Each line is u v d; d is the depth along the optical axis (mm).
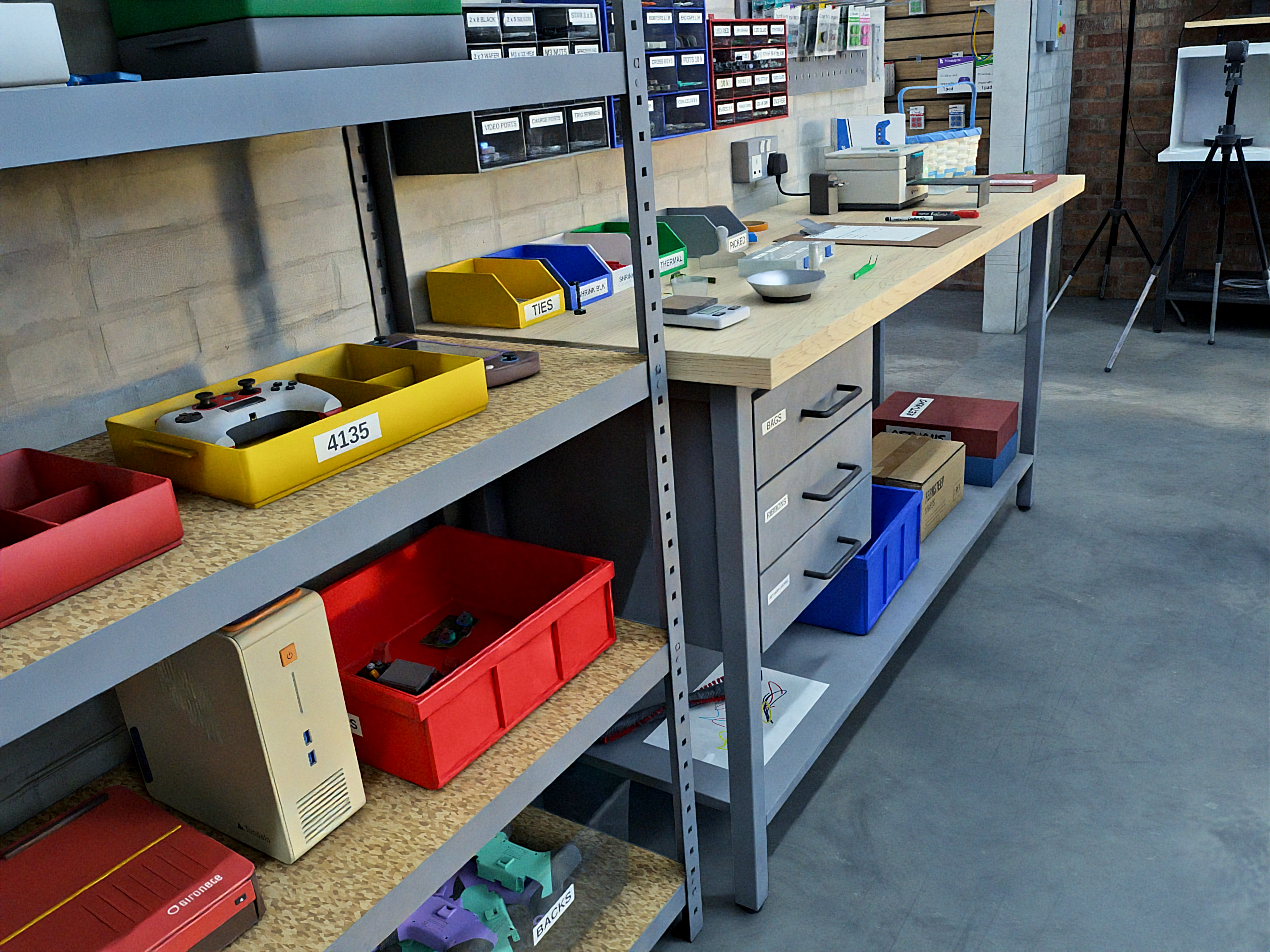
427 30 1120
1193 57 4385
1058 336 4541
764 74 2008
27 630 700
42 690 662
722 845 1743
